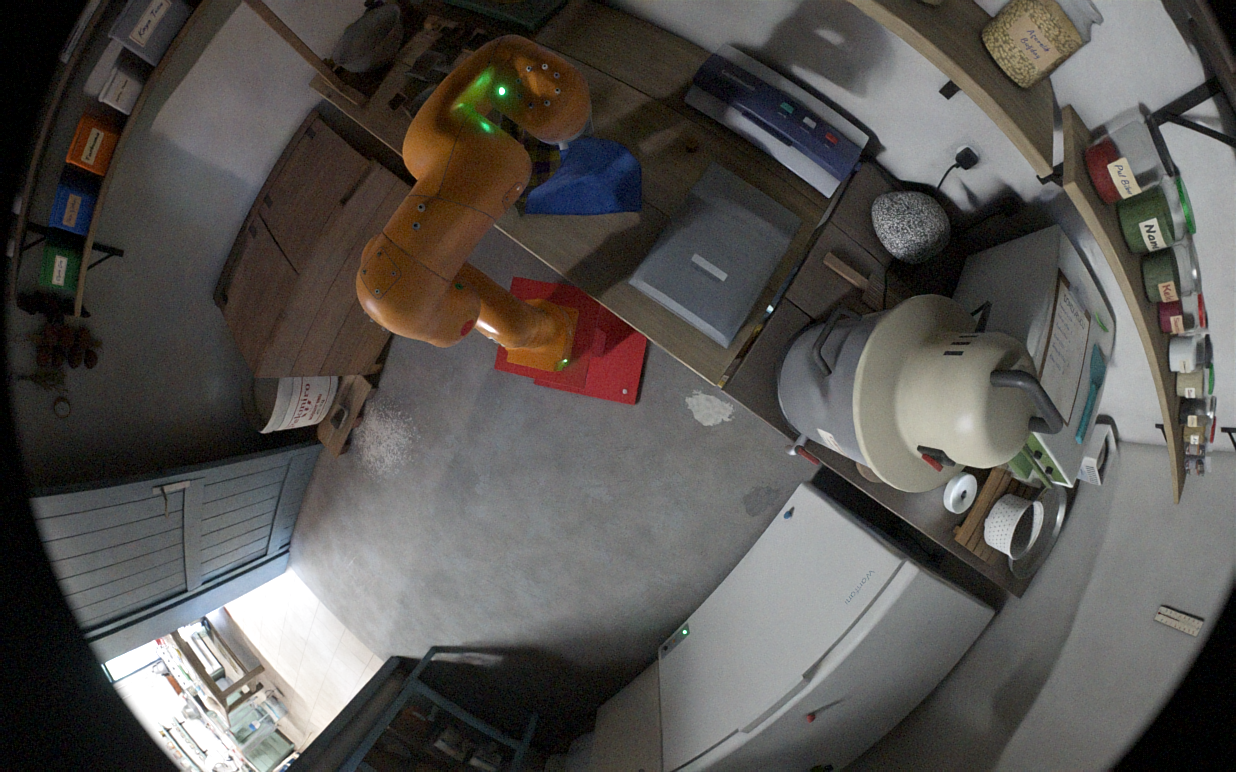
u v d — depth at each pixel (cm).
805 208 71.0
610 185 71.2
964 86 26.5
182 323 67.8
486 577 143.4
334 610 137.5
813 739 57.9
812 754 56.8
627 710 113.8
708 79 66.3
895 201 65.9
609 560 145.0
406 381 152.4
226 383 99.1
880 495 65.2
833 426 44.7
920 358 33.7
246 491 97.0
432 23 73.9
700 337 68.5
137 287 43.0
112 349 34.3
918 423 31.8
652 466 149.4
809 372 52.5
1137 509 34.5
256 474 102.2
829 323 44.6
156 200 42.0
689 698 91.1
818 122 64.6
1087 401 36.7
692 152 71.8
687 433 150.7
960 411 26.0
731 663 92.6
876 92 56.7
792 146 68.8
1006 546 50.5
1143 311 22.7
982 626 60.5
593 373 151.8
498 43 26.3
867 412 36.0
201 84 40.0
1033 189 43.8
